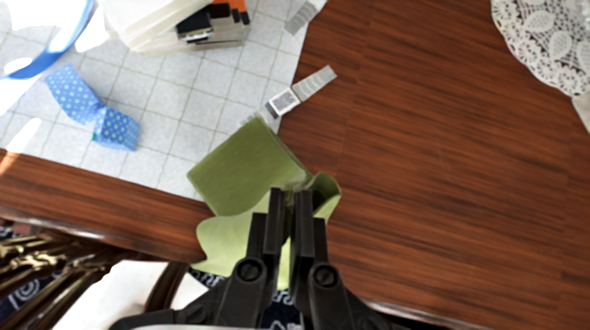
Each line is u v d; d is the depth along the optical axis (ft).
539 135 1.749
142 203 1.375
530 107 1.774
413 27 1.750
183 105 1.465
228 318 0.323
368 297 1.450
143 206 1.373
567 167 1.740
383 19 1.730
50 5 1.454
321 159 1.534
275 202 0.455
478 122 1.705
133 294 3.527
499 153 1.690
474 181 1.638
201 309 0.343
